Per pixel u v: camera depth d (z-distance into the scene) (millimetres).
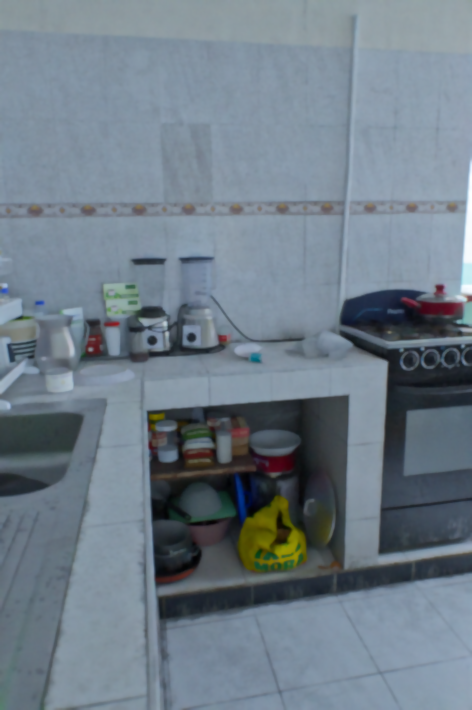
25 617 570
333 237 2179
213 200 2052
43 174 1914
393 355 1811
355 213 2175
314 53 2004
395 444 1892
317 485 2055
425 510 1984
